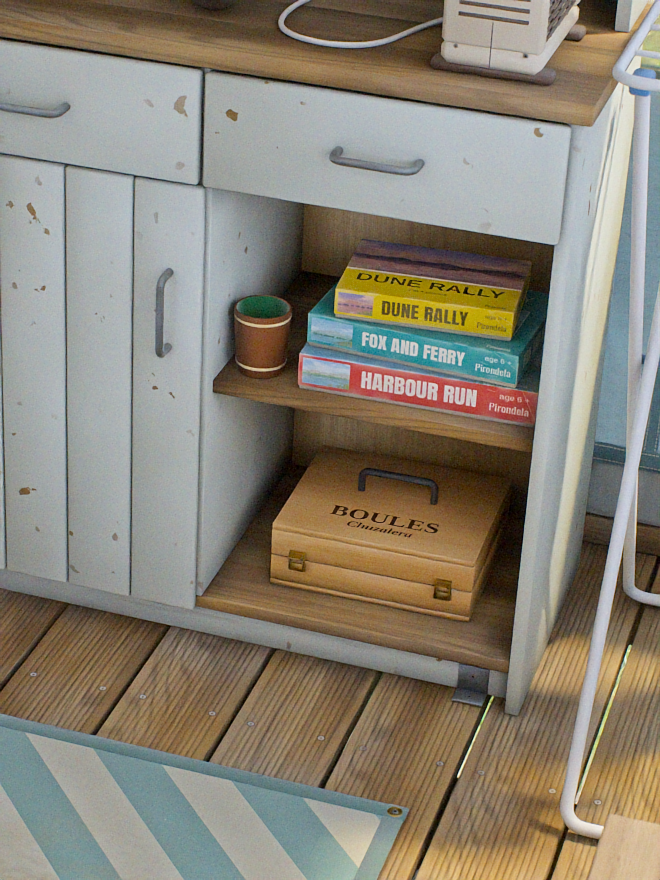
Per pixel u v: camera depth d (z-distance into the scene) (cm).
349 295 267.8
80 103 257.7
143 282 266.4
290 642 290.1
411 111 245.8
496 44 243.1
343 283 269.1
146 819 258.2
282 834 257.0
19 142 262.5
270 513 306.6
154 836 255.5
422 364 268.1
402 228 297.3
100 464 280.4
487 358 264.7
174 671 285.6
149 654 290.5
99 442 278.9
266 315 277.6
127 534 284.1
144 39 252.4
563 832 264.1
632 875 186.0
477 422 267.9
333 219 299.7
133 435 276.9
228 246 270.3
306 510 289.6
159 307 263.0
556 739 276.8
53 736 271.3
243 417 290.6
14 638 290.3
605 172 265.7
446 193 249.0
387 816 260.9
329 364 270.5
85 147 260.1
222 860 252.4
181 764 267.7
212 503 284.2
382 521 288.1
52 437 280.8
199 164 257.5
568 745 275.8
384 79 245.8
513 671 277.8
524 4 240.1
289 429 314.3
